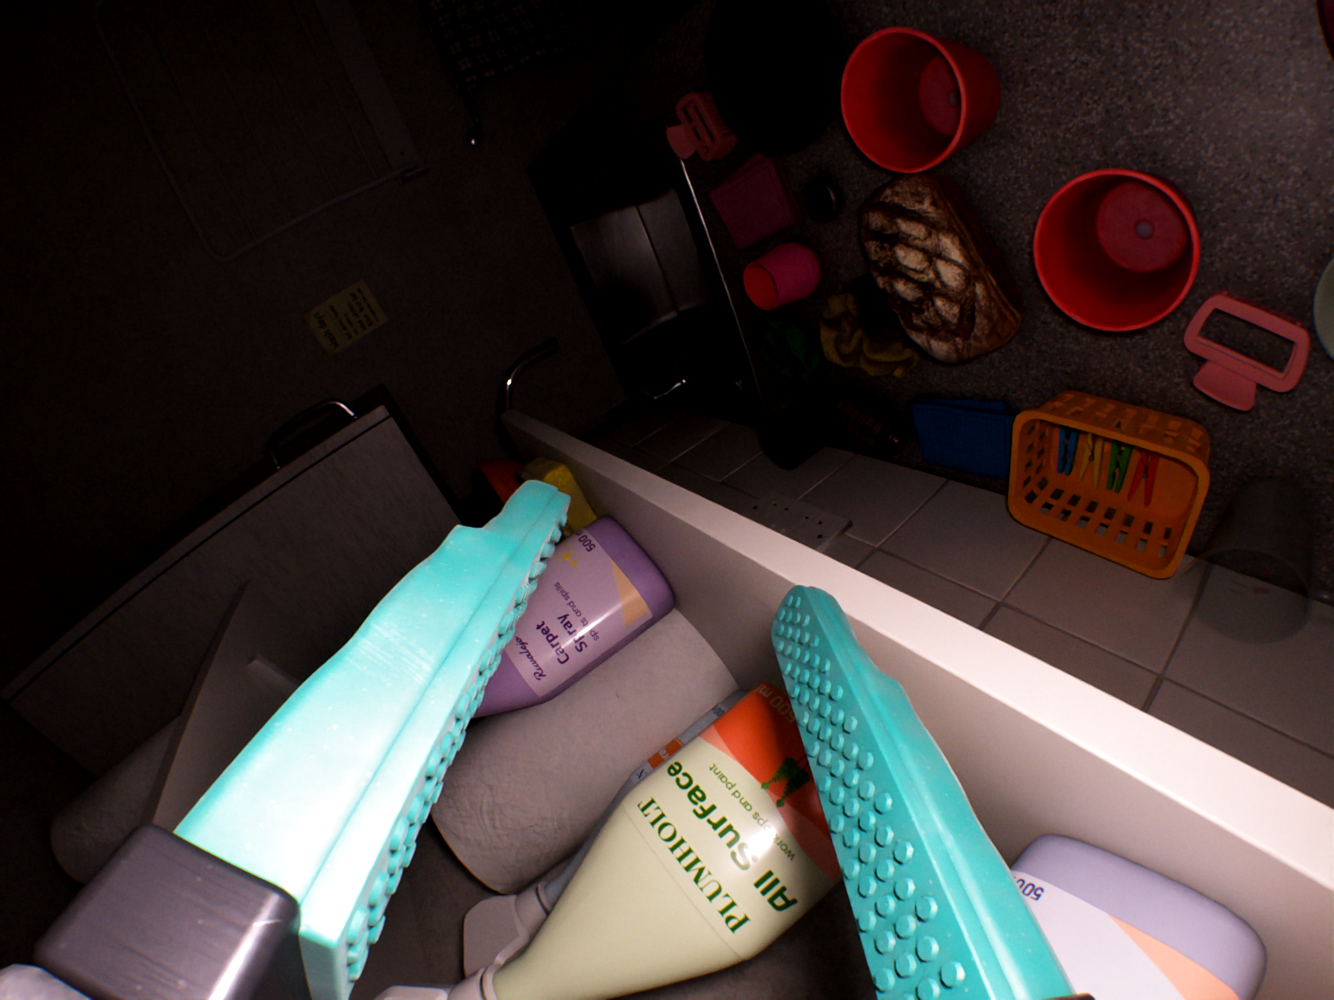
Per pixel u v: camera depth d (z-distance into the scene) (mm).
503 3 786
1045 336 398
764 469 777
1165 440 345
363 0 707
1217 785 77
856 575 175
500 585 70
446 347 1063
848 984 248
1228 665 284
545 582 337
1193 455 281
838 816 72
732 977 274
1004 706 118
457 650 55
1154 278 279
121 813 268
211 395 825
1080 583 406
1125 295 286
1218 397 255
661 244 1090
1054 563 436
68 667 444
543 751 317
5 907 326
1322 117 145
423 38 799
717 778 183
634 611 331
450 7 742
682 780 186
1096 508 419
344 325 932
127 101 551
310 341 905
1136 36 202
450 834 289
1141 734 94
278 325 860
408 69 811
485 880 289
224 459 873
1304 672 245
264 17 625
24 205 505
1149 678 311
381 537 653
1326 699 223
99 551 759
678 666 346
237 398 856
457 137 918
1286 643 268
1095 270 304
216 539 531
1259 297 233
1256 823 67
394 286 962
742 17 395
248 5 599
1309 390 229
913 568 506
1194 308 277
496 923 257
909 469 644
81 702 460
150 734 525
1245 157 195
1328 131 147
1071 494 443
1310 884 54
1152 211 260
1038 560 447
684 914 153
